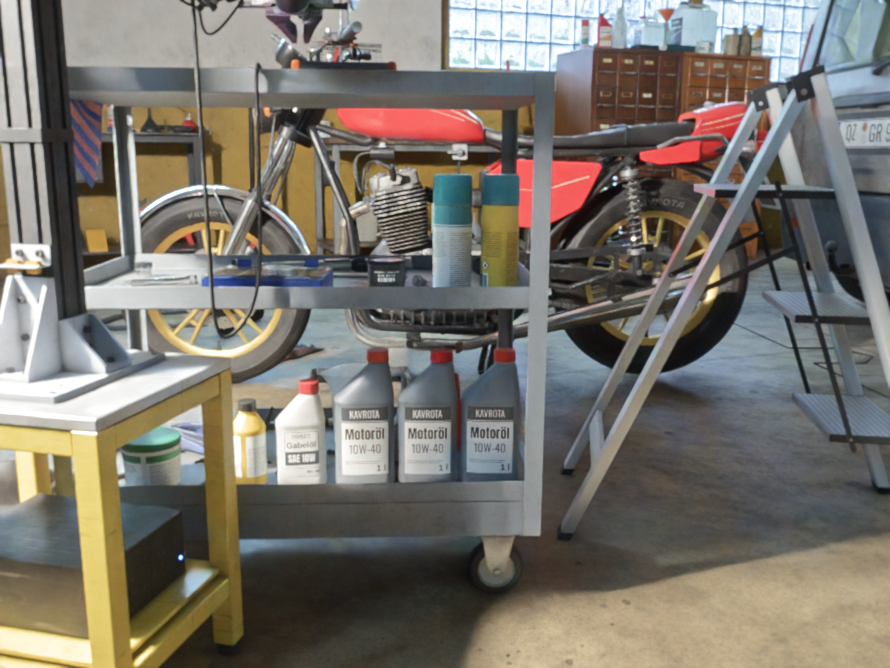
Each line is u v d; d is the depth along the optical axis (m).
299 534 1.451
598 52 5.782
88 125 1.556
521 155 2.711
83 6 5.122
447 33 6.079
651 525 1.830
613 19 6.536
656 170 6.112
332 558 1.670
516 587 1.564
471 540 1.753
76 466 0.991
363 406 1.473
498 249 1.417
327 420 1.814
